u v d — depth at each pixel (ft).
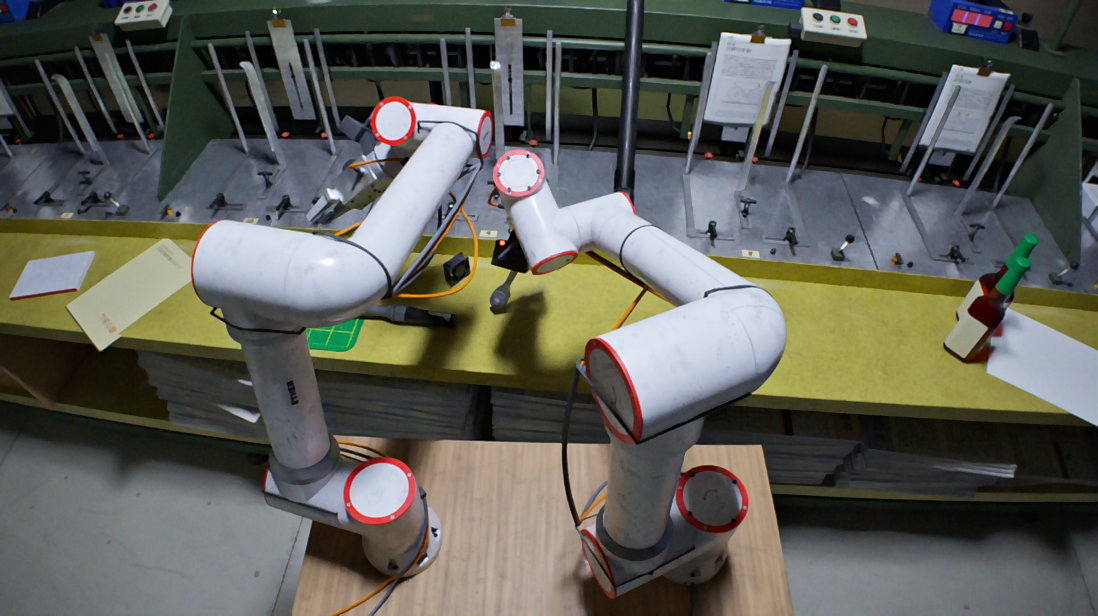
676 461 2.284
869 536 5.941
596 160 5.496
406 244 2.557
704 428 4.672
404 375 4.348
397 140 3.197
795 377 4.163
